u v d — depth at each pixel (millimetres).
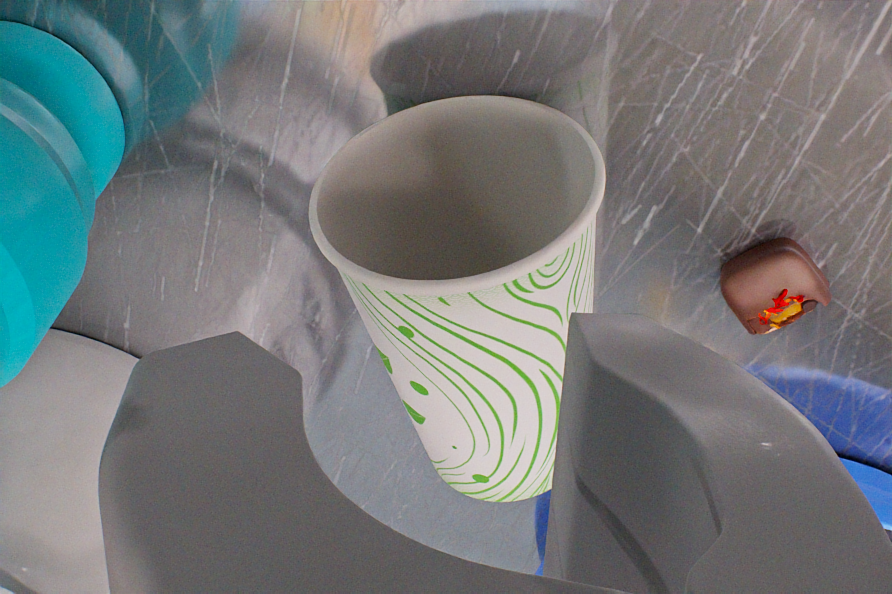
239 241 387
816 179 339
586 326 181
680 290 371
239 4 333
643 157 343
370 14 328
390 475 446
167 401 153
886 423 392
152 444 140
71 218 312
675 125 335
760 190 344
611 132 340
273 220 379
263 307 403
